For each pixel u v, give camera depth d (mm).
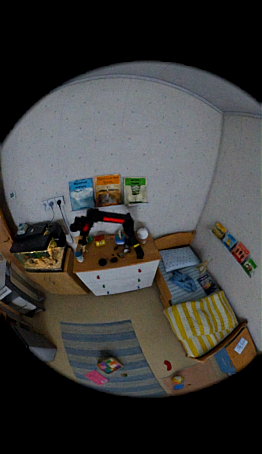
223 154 831
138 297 1318
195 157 883
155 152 772
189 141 754
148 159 799
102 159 682
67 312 890
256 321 406
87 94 209
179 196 1144
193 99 400
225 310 770
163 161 845
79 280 1048
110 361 460
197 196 1222
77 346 524
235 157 701
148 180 927
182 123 614
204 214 1388
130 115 493
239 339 383
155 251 1028
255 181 582
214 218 1223
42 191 600
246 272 729
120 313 1094
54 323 654
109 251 967
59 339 483
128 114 482
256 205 639
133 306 1202
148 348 723
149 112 503
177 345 747
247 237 784
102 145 606
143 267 993
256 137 332
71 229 533
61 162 549
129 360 545
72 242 1052
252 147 447
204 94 288
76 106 265
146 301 1280
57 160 521
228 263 1037
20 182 404
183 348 673
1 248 392
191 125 634
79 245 966
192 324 732
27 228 614
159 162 842
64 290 973
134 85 256
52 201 680
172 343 778
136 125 570
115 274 932
